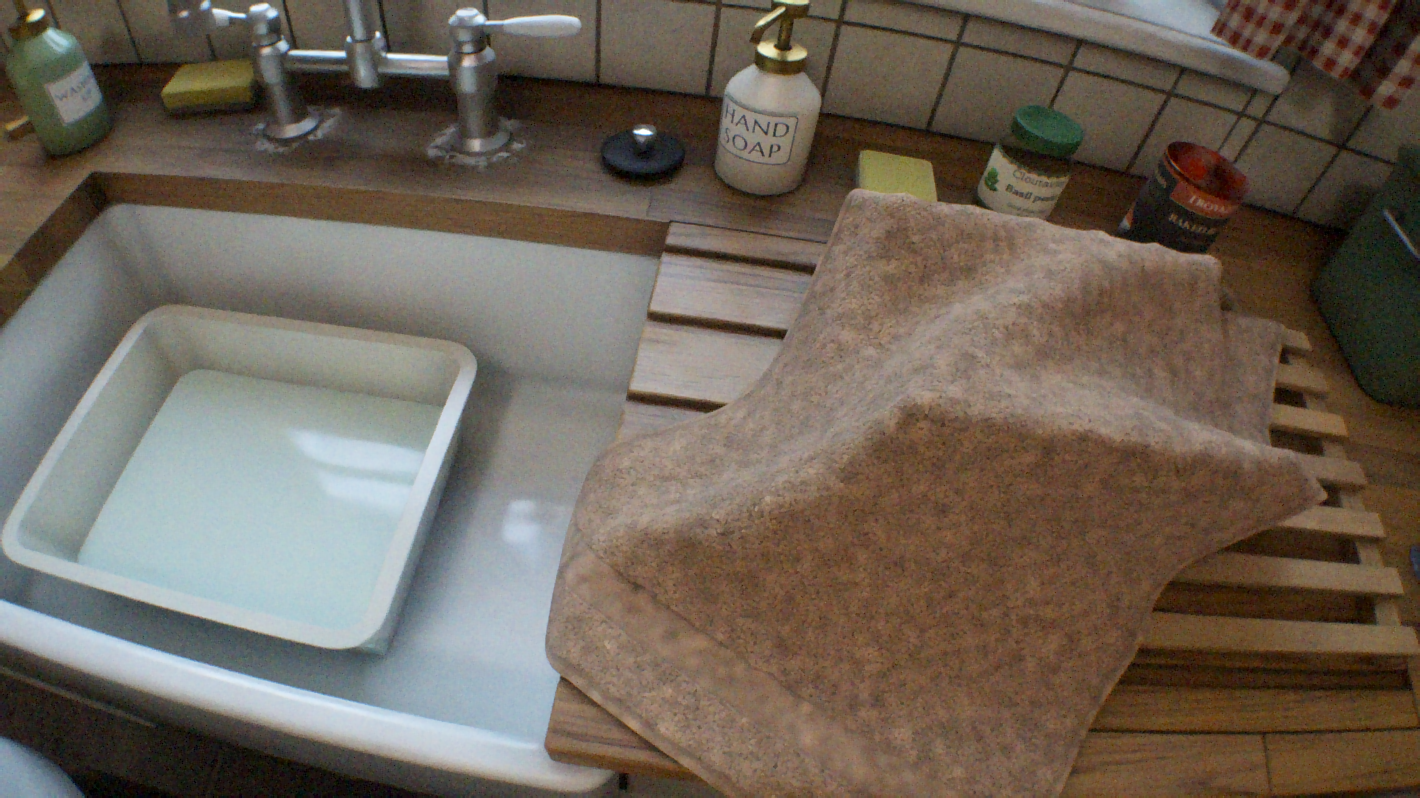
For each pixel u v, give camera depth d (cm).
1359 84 51.9
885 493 35.5
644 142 61.8
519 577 68.3
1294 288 63.3
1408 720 37.5
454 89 59.1
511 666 63.1
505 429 78.0
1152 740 37.1
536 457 76.3
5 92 69.4
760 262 58.5
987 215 43.0
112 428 63.6
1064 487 35.3
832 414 40.4
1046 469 34.8
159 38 69.3
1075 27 57.9
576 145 65.4
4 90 69.7
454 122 66.6
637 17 65.1
